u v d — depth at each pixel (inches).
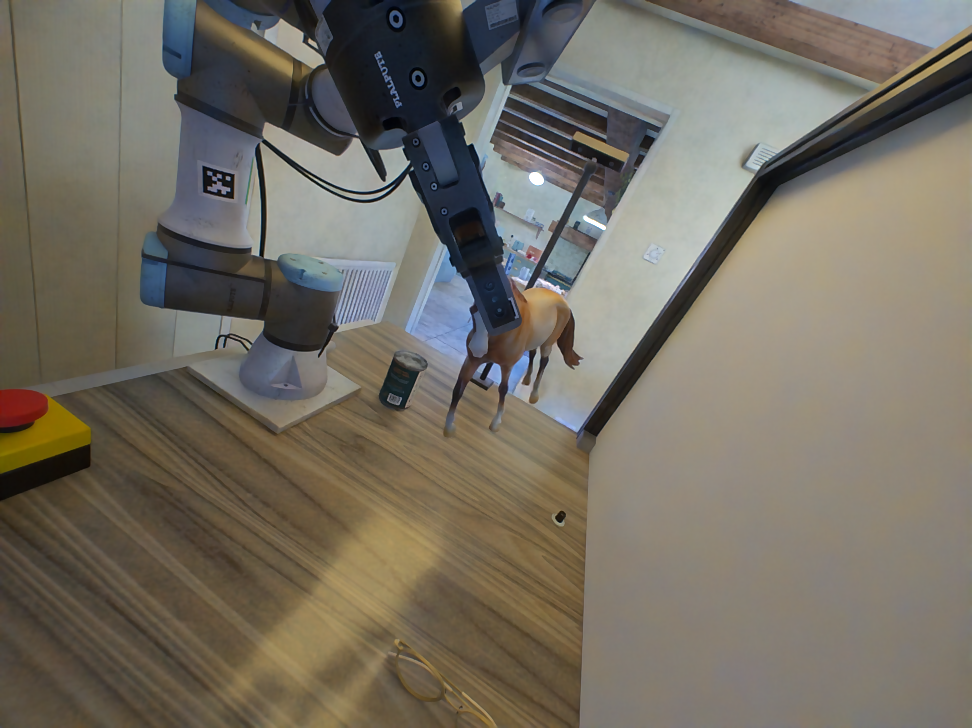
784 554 9.28
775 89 56.93
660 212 66.32
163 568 11.86
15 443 11.31
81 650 9.59
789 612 8.36
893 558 7.07
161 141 34.69
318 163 51.53
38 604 9.96
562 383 81.07
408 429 24.23
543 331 11.61
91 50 28.08
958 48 11.95
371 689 11.52
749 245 23.81
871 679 6.40
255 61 13.22
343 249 65.80
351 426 21.96
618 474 23.34
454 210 5.73
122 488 13.39
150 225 37.46
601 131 108.32
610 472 24.98
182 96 13.10
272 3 8.18
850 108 16.84
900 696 5.96
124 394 16.90
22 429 11.72
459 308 181.09
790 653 7.87
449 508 19.69
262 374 19.75
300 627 12.10
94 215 33.21
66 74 27.62
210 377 19.56
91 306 36.62
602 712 12.46
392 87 5.94
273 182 46.98
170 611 11.02
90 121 29.96
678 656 10.69
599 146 27.24
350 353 29.72
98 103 29.83
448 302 181.77
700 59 58.98
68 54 27.21
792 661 7.75
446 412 28.33
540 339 11.71
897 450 8.09
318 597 13.12
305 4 6.95
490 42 6.53
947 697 5.49
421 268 85.31
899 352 9.36
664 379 25.02
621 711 11.65
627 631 13.60
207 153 13.96
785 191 23.09
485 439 27.42
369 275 73.07
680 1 50.11
